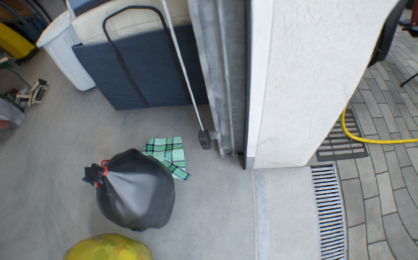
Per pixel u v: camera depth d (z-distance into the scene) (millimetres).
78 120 1034
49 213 701
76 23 556
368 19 212
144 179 512
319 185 672
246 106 416
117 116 1001
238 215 657
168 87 847
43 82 1311
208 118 914
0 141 1087
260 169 743
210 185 733
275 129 499
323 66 314
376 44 641
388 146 694
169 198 613
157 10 538
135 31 627
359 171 668
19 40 1932
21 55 1991
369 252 472
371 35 236
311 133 511
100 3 563
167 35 620
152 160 592
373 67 993
